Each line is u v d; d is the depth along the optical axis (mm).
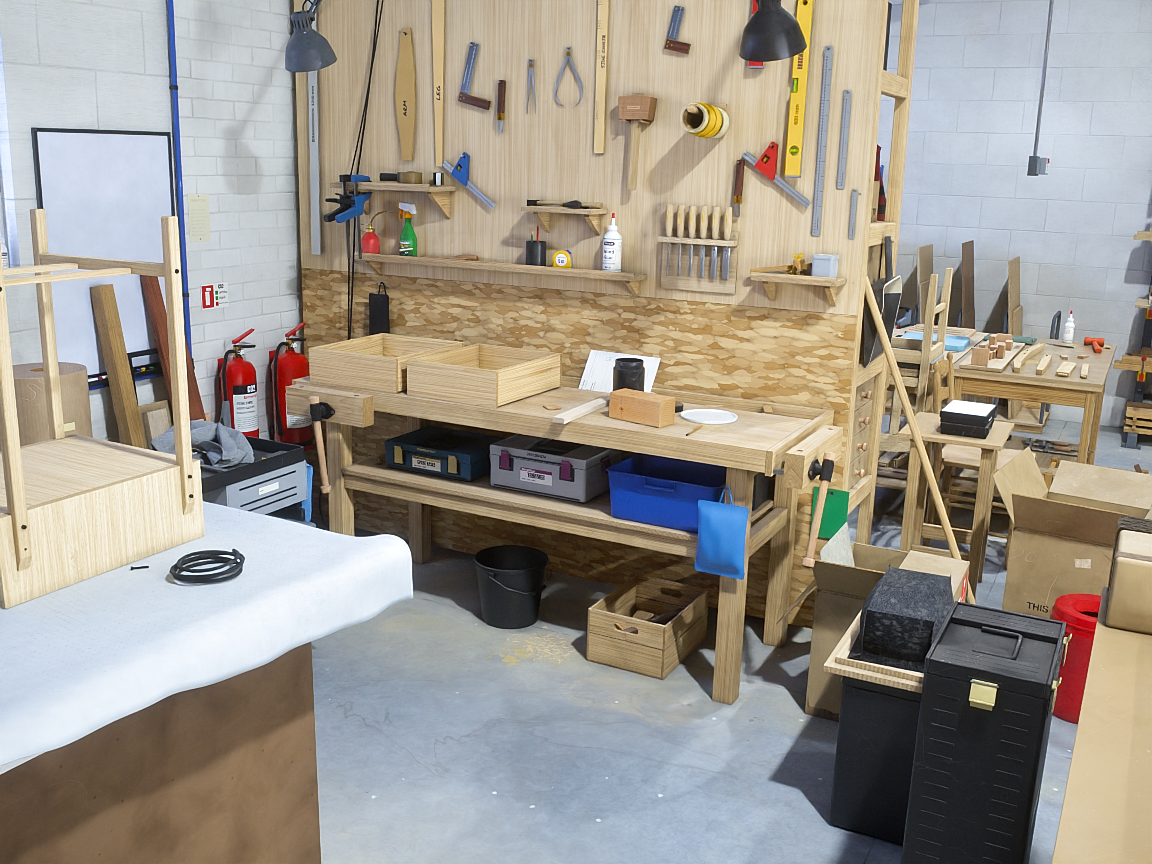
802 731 3446
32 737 1603
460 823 2921
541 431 3655
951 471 5453
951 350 5831
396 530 4940
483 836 2867
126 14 3954
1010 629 2448
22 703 1648
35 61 3663
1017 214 7783
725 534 3410
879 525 5468
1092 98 7400
